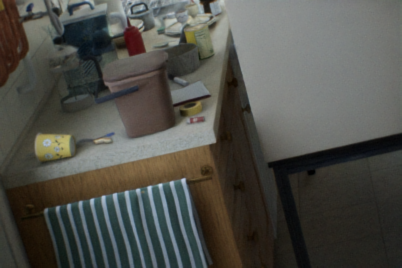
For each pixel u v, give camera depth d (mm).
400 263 4006
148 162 3028
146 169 3035
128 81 3009
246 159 3797
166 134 3041
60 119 3425
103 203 3008
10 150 3218
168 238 3034
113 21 4263
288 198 3252
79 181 3057
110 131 3189
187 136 2996
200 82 3378
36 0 3849
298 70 3106
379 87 3112
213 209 3064
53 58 3410
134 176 3044
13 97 3358
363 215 4449
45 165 3056
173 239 3031
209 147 3004
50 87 3760
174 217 3010
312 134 3166
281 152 3188
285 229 4511
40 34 3804
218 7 4145
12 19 3220
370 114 3139
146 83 3021
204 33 3617
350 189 4714
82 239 3046
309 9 3048
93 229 3036
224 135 3378
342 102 3131
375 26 3056
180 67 3516
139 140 3051
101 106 3443
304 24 3063
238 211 3293
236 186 3305
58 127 3353
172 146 3008
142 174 3041
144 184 3050
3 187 3065
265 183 4210
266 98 3137
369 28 3058
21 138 3313
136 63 3077
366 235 4279
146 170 3036
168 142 3005
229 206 3158
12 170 3087
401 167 4792
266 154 3192
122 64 3105
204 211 3067
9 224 3056
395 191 4582
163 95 3044
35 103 3569
